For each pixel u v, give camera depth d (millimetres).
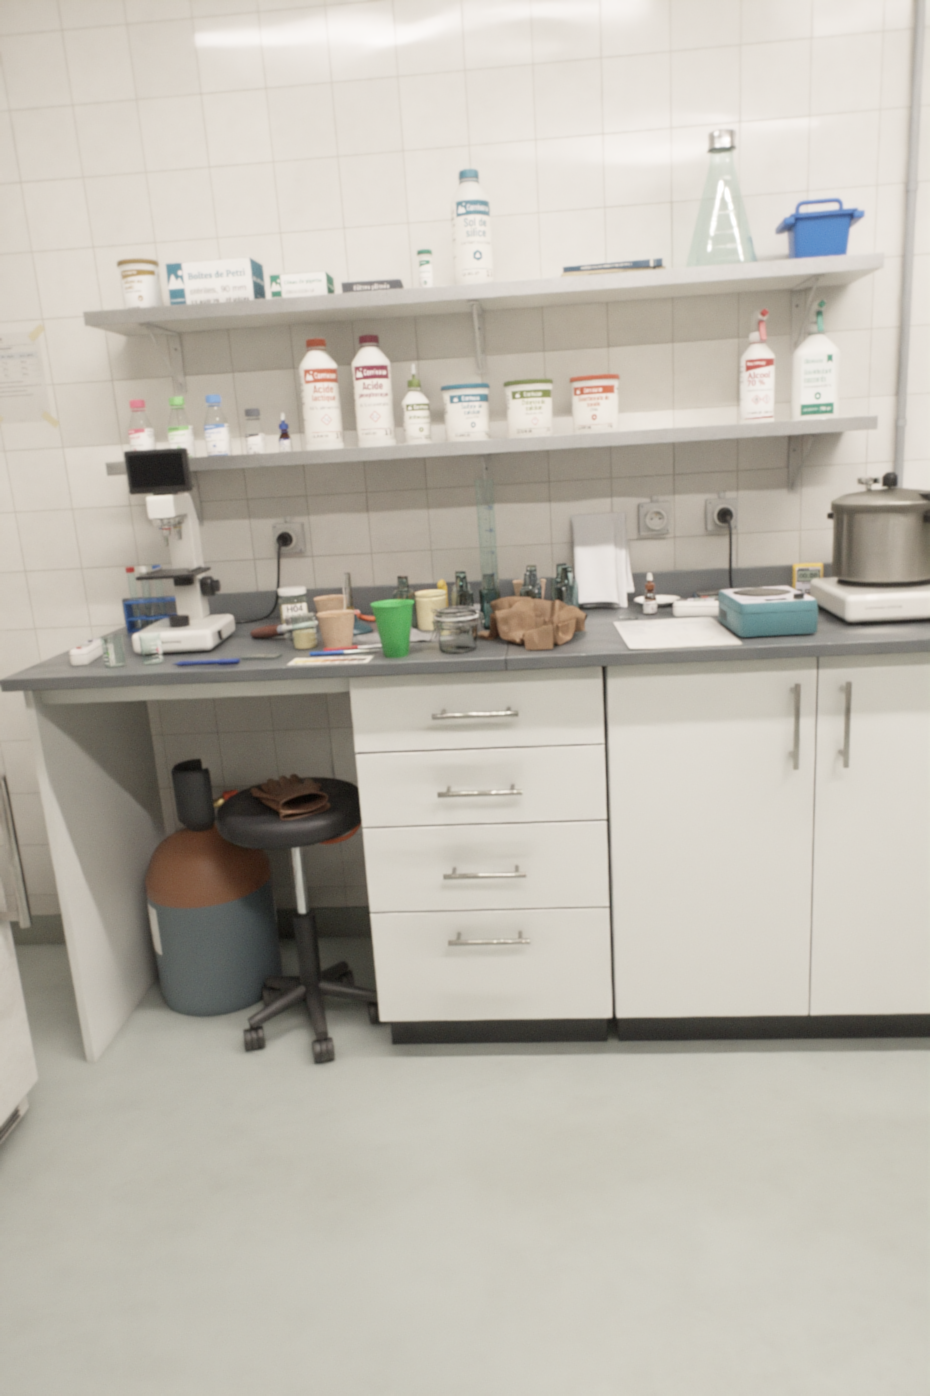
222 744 2589
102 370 2375
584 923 2013
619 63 2145
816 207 2189
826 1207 1661
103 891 2263
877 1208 1653
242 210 2267
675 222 2214
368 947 2633
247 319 2190
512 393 2158
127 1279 1601
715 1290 1513
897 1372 1367
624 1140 1848
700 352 2277
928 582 1996
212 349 2346
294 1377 1412
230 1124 1960
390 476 2392
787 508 2350
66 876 2096
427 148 2210
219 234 2283
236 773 2606
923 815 1911
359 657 1923
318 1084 2068
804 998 2022
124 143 2249
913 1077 1978
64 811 2099
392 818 1984
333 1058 2137
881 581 1977
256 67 2193
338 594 2451
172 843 2346
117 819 2350
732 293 2242
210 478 2421
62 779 2096
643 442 2120
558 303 2232
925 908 1957
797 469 2320
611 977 2156
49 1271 1627
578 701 1900
